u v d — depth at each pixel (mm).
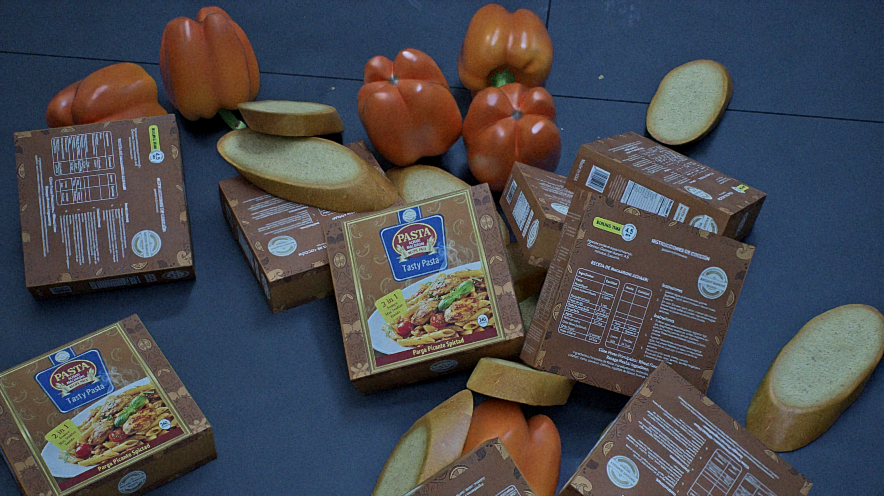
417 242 1035
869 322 1056
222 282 1116
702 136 1226
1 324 1084
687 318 979
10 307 1097
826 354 1032
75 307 1097
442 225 1037
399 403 1027
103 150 1107
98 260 1079
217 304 1099
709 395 1032
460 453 882
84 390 987
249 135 1160
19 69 1319
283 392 1035
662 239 968
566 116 1267
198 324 1084
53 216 1087
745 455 928
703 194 1060
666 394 935
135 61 1327
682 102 1248
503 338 991
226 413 1020
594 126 1256
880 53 1335
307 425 1012
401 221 1045
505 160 1130
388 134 1153
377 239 1042
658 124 1225
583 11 1385
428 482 843
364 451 995
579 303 961
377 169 1159
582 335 964
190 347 1067
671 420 924
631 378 976
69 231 1084
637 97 1286
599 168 1066
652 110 1239
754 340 1071
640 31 1361
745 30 1362
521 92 1143
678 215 1046
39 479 932
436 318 1007
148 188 1101
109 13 1384
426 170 1183
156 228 1091
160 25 1369
